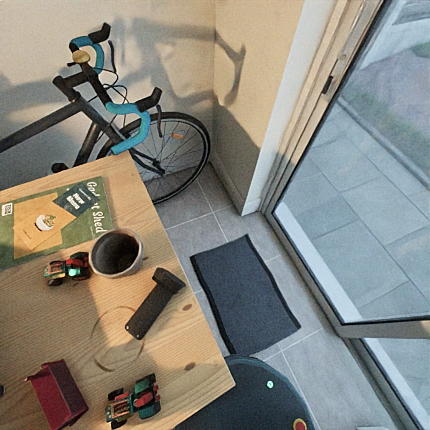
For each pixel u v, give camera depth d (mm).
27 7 720
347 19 583
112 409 403
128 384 455
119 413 410
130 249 570
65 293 534
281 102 798
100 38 802
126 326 491
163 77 1077
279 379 874
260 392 853
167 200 1534
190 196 1557
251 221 1480
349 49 606
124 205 656
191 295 542
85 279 545
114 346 486
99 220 624
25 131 724
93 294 535
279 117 860
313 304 1241
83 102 746
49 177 694
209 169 1679
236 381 866
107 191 677
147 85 1077
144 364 472
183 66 1073
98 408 436
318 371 1095
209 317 1193
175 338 498
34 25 760
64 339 489
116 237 529
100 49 831
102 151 946
